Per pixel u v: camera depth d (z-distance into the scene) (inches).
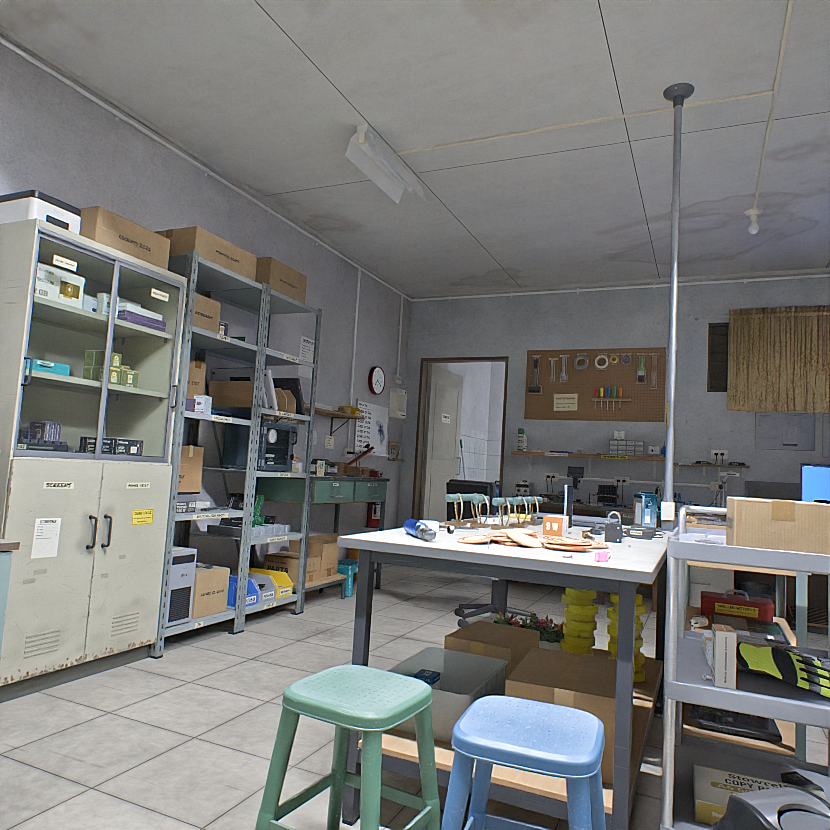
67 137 118.64
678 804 63.12
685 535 77.84
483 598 192.22
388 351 239.47
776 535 57.68
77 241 101.44
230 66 114.14
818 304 198.46
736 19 95.40
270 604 147.88
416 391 251.43
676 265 110.30
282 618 153.06
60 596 99.08
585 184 151.62
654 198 156.88
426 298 253.80
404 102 122.14
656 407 213.91
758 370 201.36
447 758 64.54
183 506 125.51
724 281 209.28
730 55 103.41
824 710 53.30
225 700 99.10
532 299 236.03
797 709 54.07
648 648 145.40
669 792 57.50
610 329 223.44
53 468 97.62
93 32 107.08
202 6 99.36
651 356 216.22
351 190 162.57
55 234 97.97
